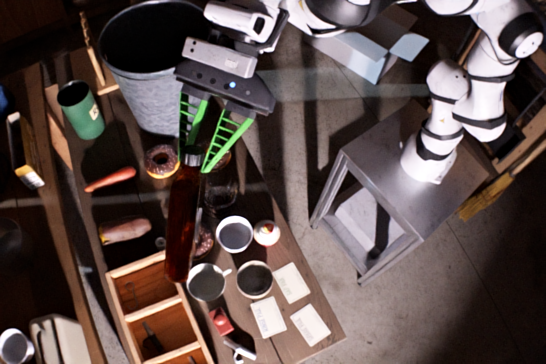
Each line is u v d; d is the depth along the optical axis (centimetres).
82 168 107.8
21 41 219.9
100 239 97.8
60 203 99.7
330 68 229.2
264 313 90.9
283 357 85.9
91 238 97.7
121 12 95.1
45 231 94.6
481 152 151.1
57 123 144.3
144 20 101.9
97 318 152.9
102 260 95.0
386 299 163.4
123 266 89.9
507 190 193.8
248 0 46.1
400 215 110.6
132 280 92.2
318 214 162.9
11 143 96.8
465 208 161.6
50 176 102.7
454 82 87.4
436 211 111.4
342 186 190.3
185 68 50.8
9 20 201.6
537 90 152.4
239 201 105.3
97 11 233.5
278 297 93.1
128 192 104.9
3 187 98.3
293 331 89.1
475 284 167.2
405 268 170.7
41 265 90.0
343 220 162.5
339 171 128.4
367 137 123.2
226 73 49.7
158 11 101.0
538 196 192.9
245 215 103.4
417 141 109.1
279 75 224.1
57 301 85.9
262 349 86.7
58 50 230.3
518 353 149.4
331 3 40.4
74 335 74.5
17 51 230.4
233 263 96.8
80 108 100.1
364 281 160.5
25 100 116.0
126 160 109.9
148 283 92.1
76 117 102.2
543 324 156.0
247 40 48.1
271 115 209.4
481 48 73.0
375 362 149.6
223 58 44.5
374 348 152.6
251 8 46.1
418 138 108.5
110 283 87.5
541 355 148.1
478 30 129.1
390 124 126.4
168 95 94.3
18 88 118.6
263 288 92.7
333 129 206.9
